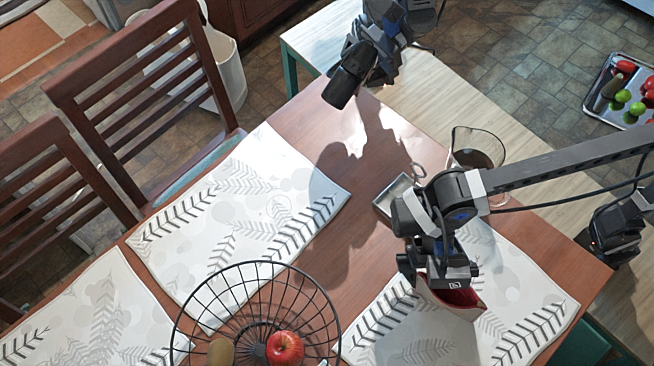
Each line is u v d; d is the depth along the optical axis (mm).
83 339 1031
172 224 1145
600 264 1080
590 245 1218
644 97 2191
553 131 2122
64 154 1123
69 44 2414
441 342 1011
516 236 1115
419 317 1035
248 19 2213
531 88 2230
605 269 1075
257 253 1109
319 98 1305
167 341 1024
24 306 1342
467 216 856
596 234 1199
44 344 1028
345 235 1126
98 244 1934
